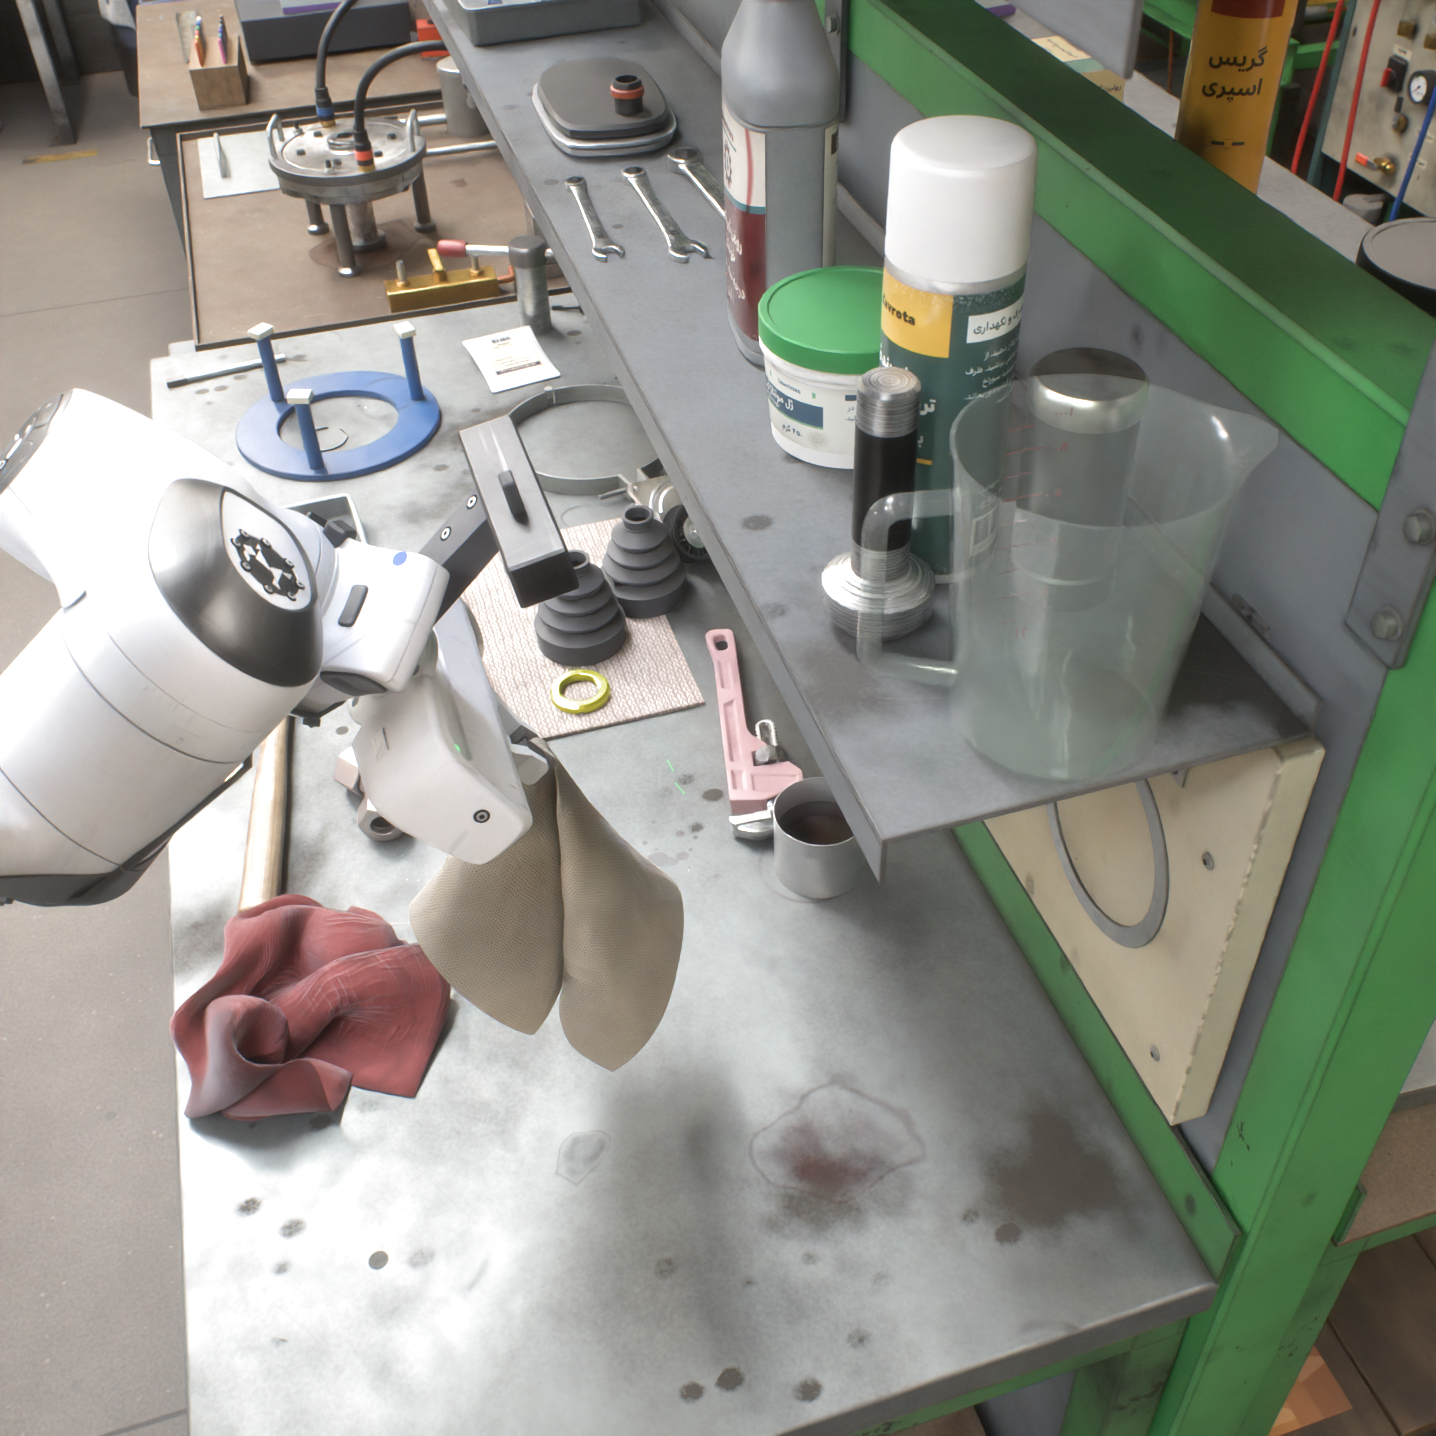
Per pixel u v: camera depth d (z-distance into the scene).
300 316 1.990
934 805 0.634
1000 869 1.139
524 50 1.378
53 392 3.593
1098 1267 0.944
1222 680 0.692
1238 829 0.754
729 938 1.150
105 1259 1.908
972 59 0.952
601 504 1.604
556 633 1.385
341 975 1.070
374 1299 0.936
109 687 0.578
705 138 1.207
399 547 1.550
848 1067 1.060
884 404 0.637
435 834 0.726
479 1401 0.887
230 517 0.612
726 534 0.788
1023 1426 1.444
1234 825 0.757
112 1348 1.820
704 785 1.277
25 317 3.892
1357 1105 0.827
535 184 1.143
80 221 4.346
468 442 0.758
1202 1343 1.000
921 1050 1.070
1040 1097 1.039
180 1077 1.063
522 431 1.720
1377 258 0.854
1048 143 0.854
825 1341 0.911
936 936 1.148
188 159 2.411
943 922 1.159
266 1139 1.024
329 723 1.345
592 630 1.379
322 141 2.076
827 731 0.670
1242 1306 0.965
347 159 2.025
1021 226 0.641
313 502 1.563
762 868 1.204
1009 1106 1.033
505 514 0.710
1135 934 0.798
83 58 5.264
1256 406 0.721
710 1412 0.880
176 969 1.136
